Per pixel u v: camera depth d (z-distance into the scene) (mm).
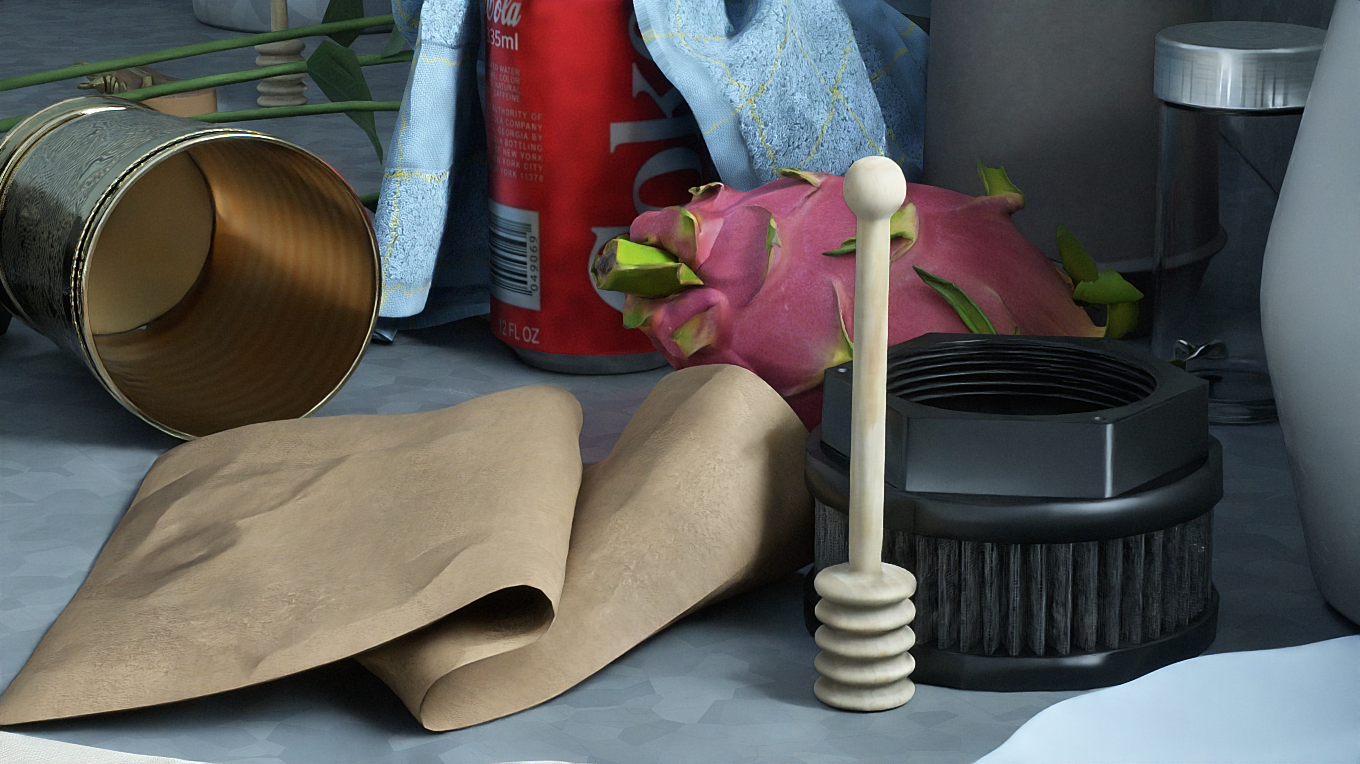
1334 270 644
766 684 651
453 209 929
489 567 623
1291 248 661
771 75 851
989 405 706
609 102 858
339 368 835
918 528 642
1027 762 568
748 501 679
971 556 643
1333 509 665
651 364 889
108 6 1565
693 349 757
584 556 666
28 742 524
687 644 674
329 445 755
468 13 883
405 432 751
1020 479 641
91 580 710
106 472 798
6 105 1301
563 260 870
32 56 1420
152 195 908
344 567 652
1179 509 647
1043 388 704
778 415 695
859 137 889
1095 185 893
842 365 681
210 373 874
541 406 744
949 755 613
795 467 691
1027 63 888
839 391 671
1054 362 701
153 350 901
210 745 620
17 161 886
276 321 876
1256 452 809
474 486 676
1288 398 669
